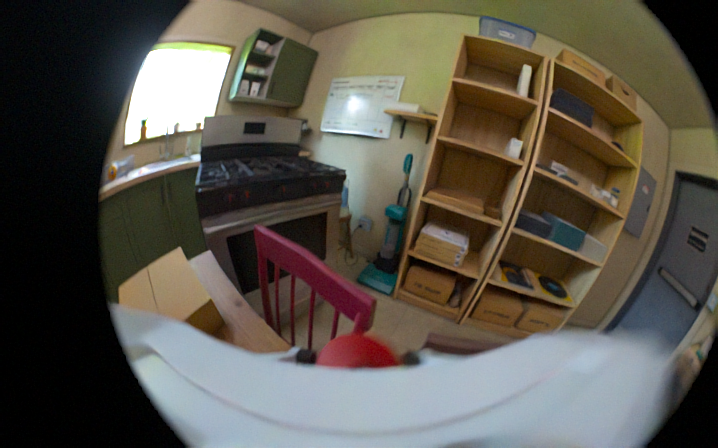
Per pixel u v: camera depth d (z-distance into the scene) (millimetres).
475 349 233
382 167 1507
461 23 895
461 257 1133
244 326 207
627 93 452
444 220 1458
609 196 732
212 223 391
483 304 1168
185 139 575
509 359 54
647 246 842
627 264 1006
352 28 1117
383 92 1289
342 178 928
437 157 1128
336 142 1562
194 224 671
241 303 244
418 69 1159
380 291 1409
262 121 792
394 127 1374
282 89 1198
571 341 50
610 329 1072
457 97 1067
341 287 298
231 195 432
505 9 616
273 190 611
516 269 1275
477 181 1295
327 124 1521
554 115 728
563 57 554
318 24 1039
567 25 448
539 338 68
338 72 1330
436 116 1133
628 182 657
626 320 909
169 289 100
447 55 1055
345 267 1585
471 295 1165
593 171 962
